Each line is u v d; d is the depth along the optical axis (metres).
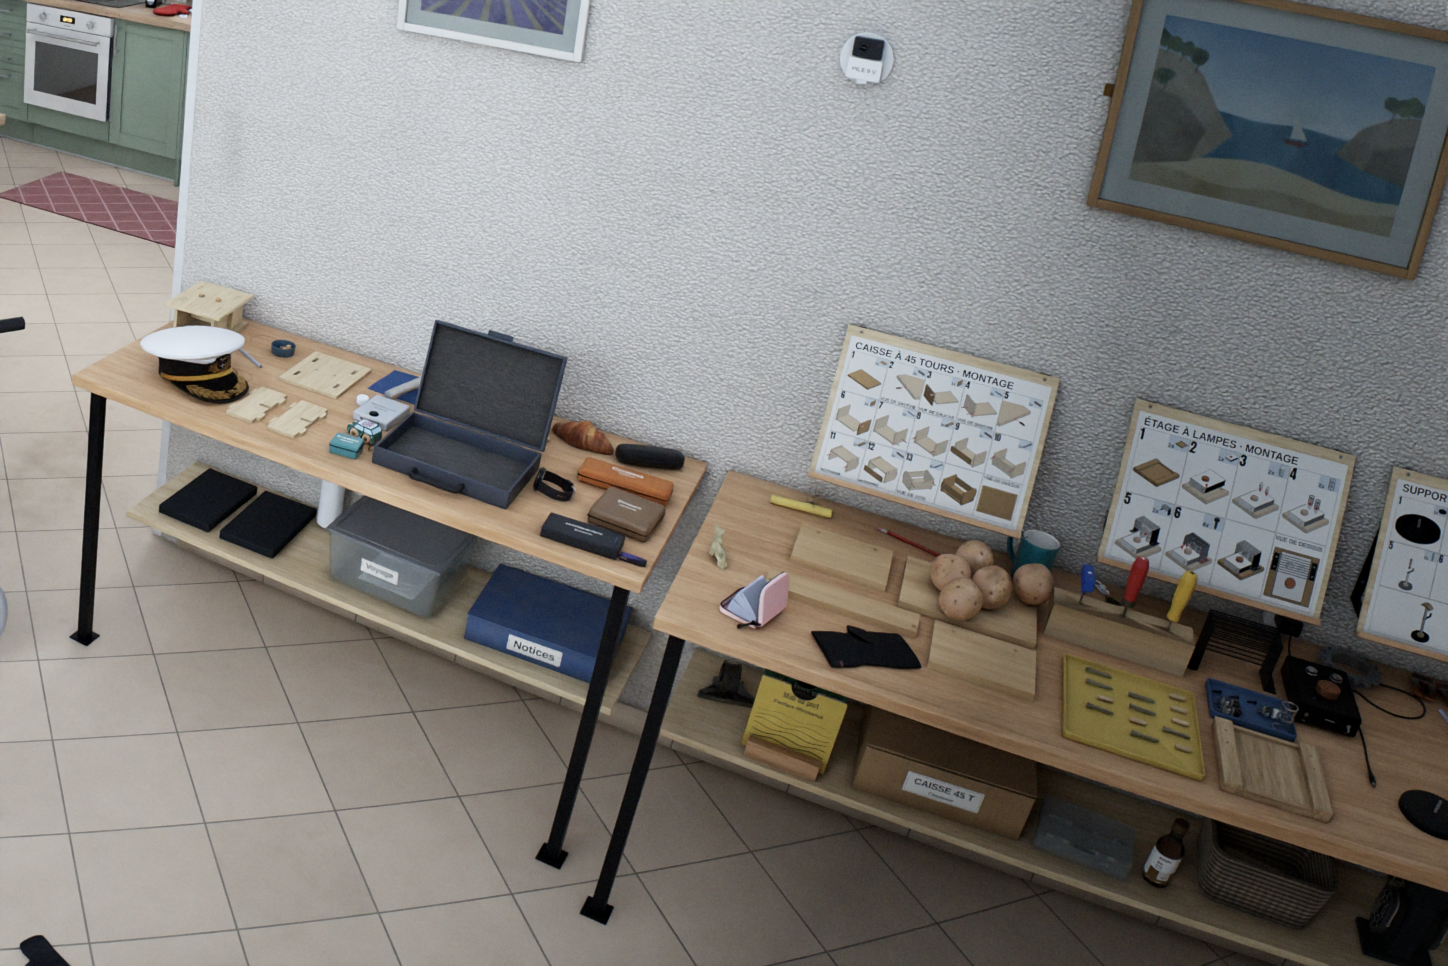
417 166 3.194
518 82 2.995
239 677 3.317
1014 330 2.435
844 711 2.486
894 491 2.496
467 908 2.581
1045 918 2.447
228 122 3.498
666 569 2.998
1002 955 2.364
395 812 2.858
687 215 2.816
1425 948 1.852
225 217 3.565
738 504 2.710
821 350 2.688
